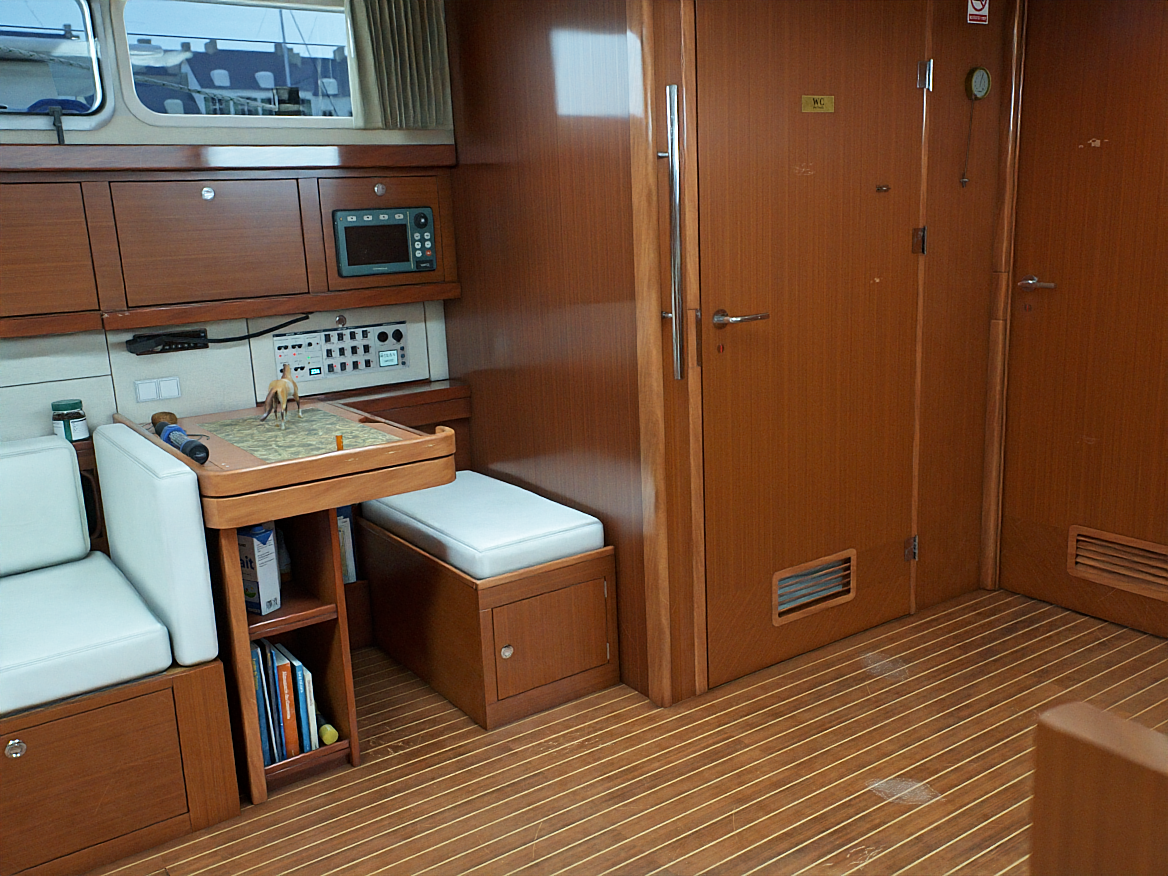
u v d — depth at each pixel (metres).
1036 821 0.651
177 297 2.853
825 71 2.715
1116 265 2.972
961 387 3.253
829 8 2.688
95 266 2.729
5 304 2.629
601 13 2.506
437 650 2.855
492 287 3.147
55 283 2.683
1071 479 3.186
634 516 2.726
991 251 3.230
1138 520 3.038
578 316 2.792
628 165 2.513
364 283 3.146
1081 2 2.942
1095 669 2.872
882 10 2.796
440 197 3.242
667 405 2.596
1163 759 0.591
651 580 2.699
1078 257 3.058
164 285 2.829
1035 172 3.125
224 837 2.275
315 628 2.609
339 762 2.533
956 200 3.098
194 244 2.856
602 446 2.797
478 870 2.117
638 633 2.798
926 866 2.072
